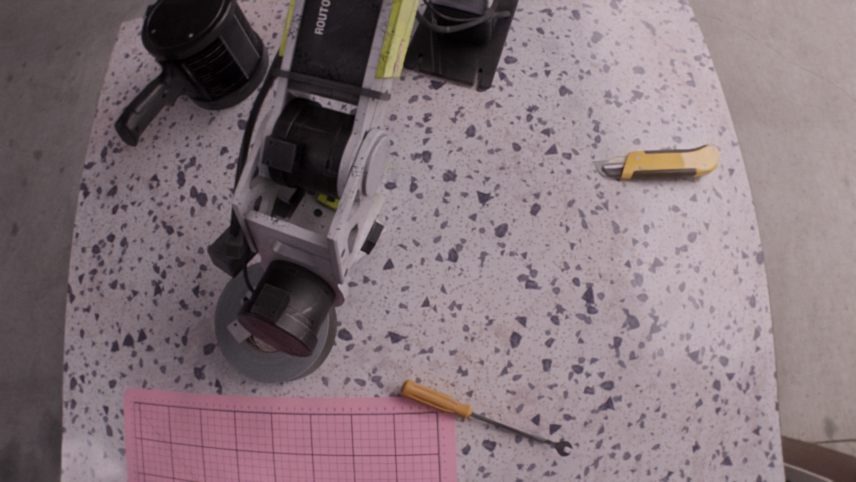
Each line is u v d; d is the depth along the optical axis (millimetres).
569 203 588
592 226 579
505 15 598
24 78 1782
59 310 1477
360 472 518
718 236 566
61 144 1661
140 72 682
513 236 581
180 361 562
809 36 1620
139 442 533
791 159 1478
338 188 295
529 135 613
